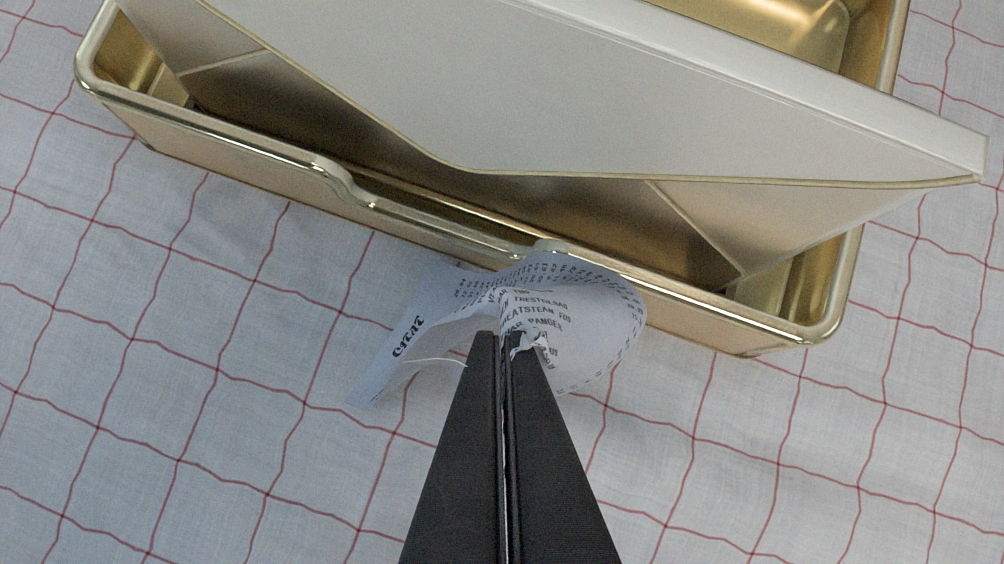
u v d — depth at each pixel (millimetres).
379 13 161
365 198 273
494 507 118
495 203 279
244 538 280
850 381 307
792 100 139
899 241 322
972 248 324
